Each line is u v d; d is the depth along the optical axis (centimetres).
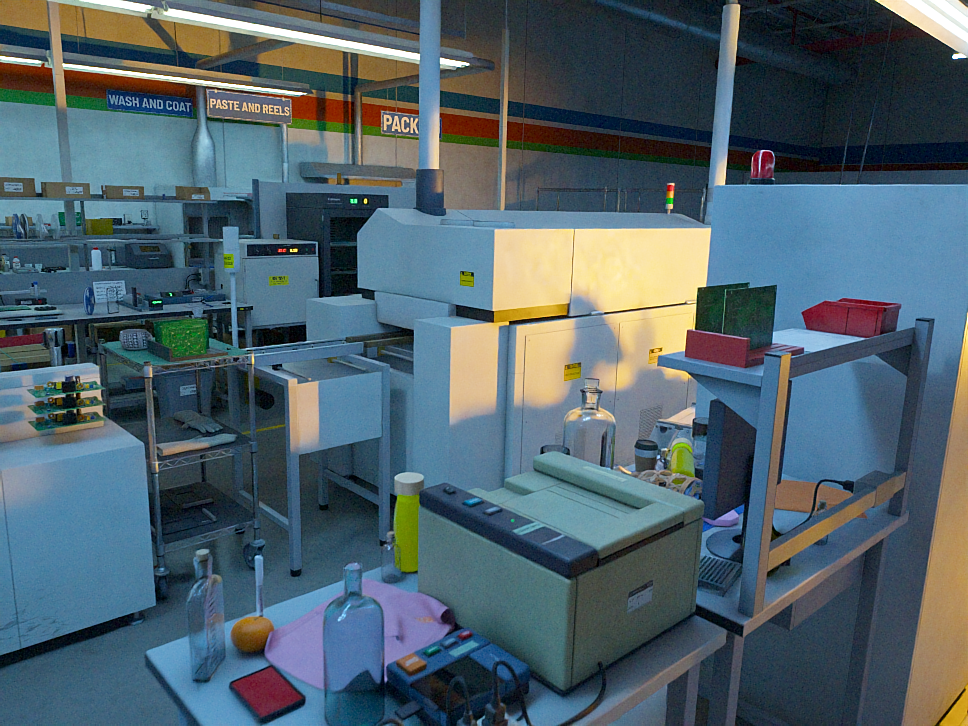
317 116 944.7
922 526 199.1
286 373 352.0
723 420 152.6
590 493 146.5
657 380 438.7
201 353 309.0
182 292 547.5
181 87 829.8
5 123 726.7
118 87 787.6
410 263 384.8
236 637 124.7
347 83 964.8
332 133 962.8
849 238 204.1
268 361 342.3
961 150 1642.2
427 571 138.8
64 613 273.6
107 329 561.8
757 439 135.7
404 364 374.0
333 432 337.7
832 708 223.7
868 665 202.7
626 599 123.4
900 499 189.1
